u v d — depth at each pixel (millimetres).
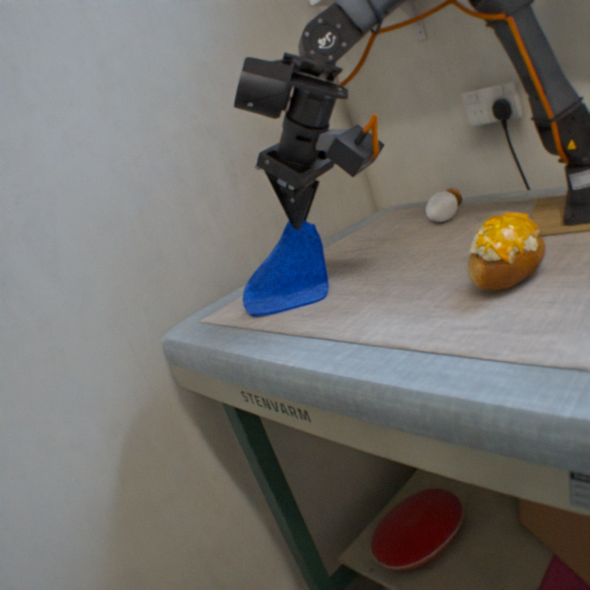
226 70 966
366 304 629
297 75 573
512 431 339
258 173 1034
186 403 930
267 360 565
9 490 698
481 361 416
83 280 788
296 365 529
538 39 576
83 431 789
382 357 484
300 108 582
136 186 848
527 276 529
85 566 781
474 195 1080
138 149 846
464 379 400
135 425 857
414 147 1135
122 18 803
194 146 926
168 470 903
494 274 498
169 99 883
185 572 925
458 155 1063
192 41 907
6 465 696
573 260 544
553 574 806
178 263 913
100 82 787
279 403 591
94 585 791
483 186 1053
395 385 428
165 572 893
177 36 884
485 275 502
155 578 878
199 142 933
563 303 458
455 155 1068
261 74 559
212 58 942
